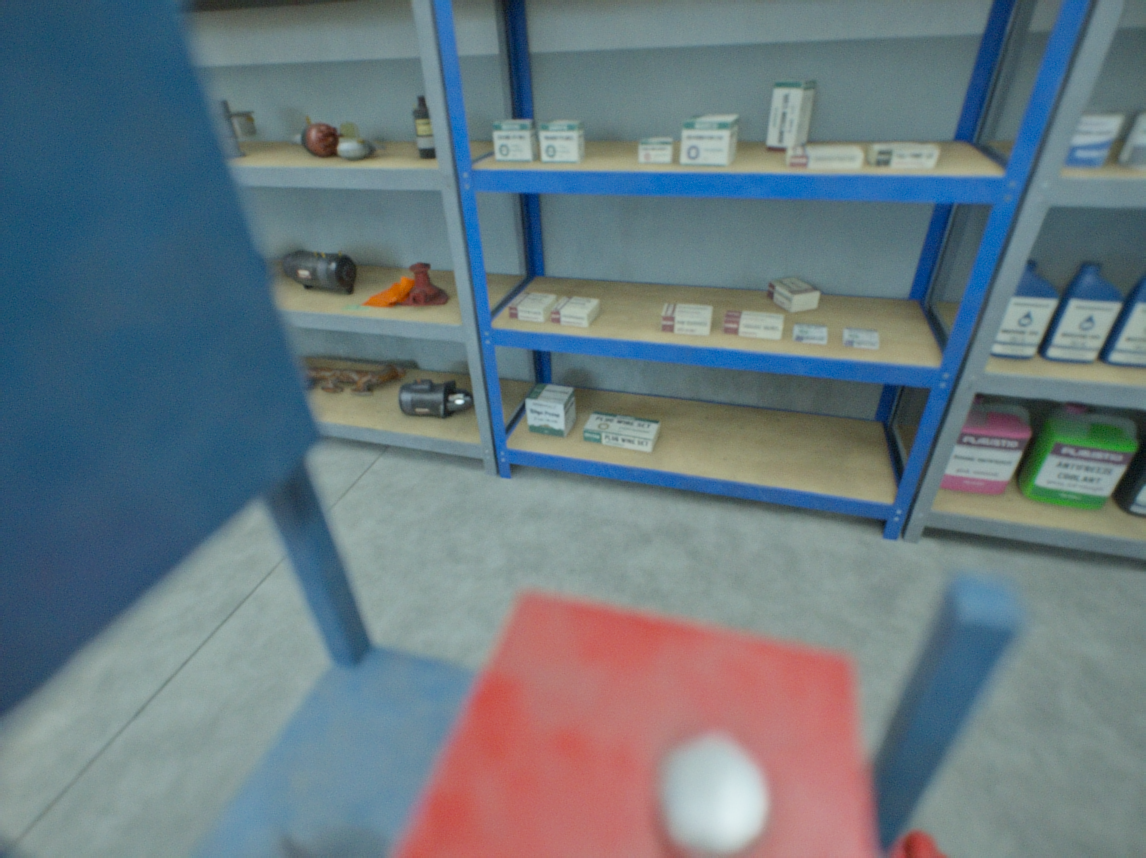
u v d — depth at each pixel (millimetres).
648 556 1684
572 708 464
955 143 1486
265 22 1881
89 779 1229
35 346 319
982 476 1631
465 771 427
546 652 507
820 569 1618
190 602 1613
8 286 304
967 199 1206
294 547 605
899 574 1592
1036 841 1068
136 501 385
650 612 1522
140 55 352
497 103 1812
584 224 1937
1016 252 1229
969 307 1311
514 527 1807
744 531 1751
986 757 1192
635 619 531
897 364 1433
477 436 2012
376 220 2149
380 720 656
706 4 1533
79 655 362
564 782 418
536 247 2015
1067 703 1277
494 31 1708
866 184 1243
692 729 446
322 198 2164
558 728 451
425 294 1847
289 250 2331
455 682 691
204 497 434
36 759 1269
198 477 427
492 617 1530
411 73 1837
